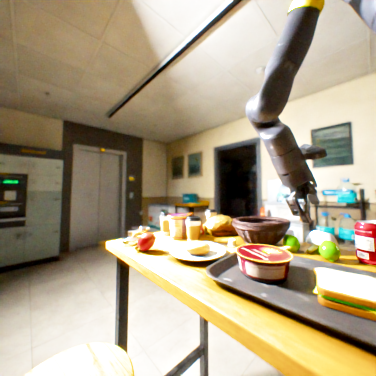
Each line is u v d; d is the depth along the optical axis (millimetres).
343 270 443
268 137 428
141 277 2396
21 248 2659
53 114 3256
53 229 2933
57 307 1776
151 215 4506
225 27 1541
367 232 504
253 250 470
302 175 436
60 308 1761
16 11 1400
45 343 1354
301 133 2659
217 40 1673
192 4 1351
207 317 331
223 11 1357
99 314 1673
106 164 4135
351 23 1507
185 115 3312
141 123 3694
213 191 3861
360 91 2201
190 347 1316
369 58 1900
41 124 3257
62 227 3402
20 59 1906
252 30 1570
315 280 397
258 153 3130
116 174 4285
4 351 1287
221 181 6994
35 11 1401
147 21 1485
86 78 2227
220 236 838
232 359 1221
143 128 3985
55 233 2949
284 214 2644
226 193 7200
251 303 335
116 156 4305
